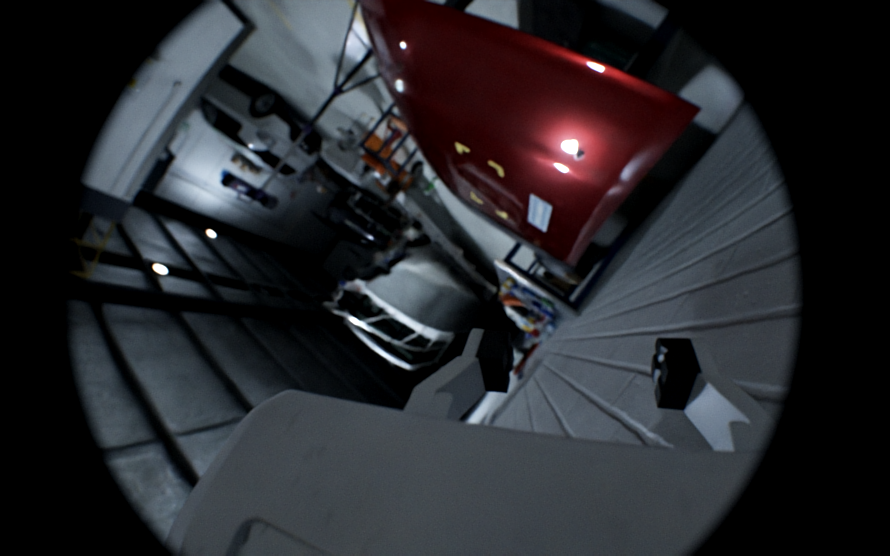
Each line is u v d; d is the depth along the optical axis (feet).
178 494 11.327
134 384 14.007
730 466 0.178
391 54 2.607
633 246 5.530
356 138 10.699
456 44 2.007
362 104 12.591
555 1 2.864
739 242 1.497
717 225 1.993
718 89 3.286
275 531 0.224
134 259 23.566
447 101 2.637
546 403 3.432
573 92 1.761
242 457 0.279
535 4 3.051
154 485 10.813
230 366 21.024
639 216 6.174
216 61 11.200
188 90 11.065
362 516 0.216
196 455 13.639
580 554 0.167
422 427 0.269
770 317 0.907
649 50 2.070
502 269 6.848
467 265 25.099
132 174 11.175
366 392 31.162
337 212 48.834
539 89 1.899
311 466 0.259
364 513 0.218
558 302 6.231
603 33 2.965
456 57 2.107
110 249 21.645
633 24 2.649
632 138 1.756
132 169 11.065
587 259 9.543
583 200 2.589
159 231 30.530
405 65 2.583
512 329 54.455
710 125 3.857
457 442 0.249
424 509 0.212
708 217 2.304
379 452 0.257
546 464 0.218
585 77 1.638
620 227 6.646
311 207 55.198
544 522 0.188
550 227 3.508
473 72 2.131
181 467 12.546
